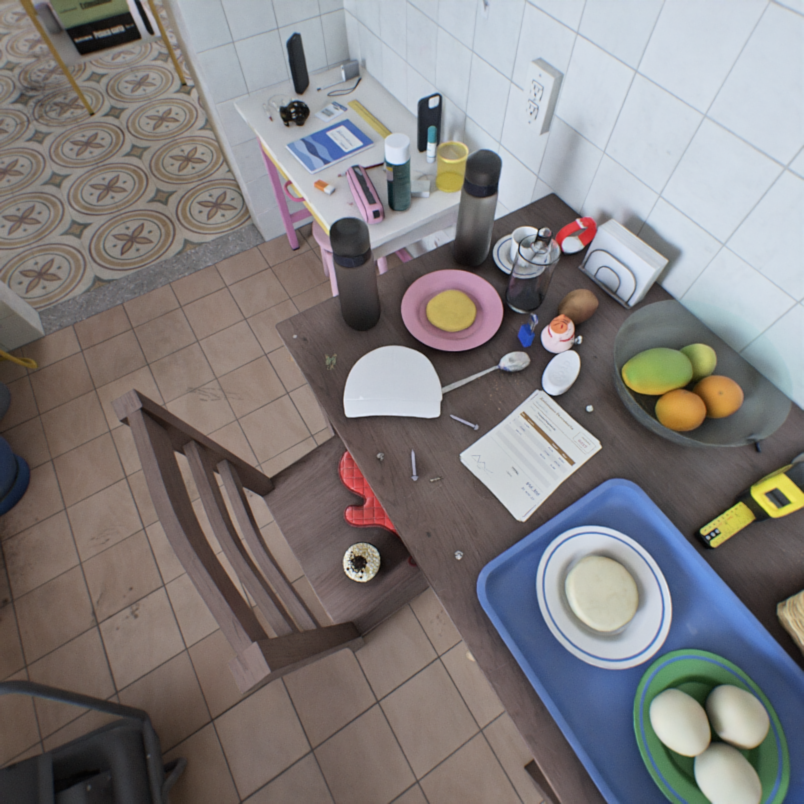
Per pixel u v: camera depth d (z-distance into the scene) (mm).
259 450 1589
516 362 865
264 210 1918
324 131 1397
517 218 1048
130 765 988
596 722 606
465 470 772
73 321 1851
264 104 1466
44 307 1885
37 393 1700
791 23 589
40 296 1912
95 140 2392
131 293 1916
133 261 1999
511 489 753
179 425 702
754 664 636
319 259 1998
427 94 1337
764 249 748
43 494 1523
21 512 1496
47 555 1433
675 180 821
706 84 705
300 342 894
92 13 2225
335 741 1209
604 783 562
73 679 1279
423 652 1303
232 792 1163
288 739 1212
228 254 2014
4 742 1214
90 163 2307
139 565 1417
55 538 1456
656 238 911
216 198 2181
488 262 987
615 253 886
